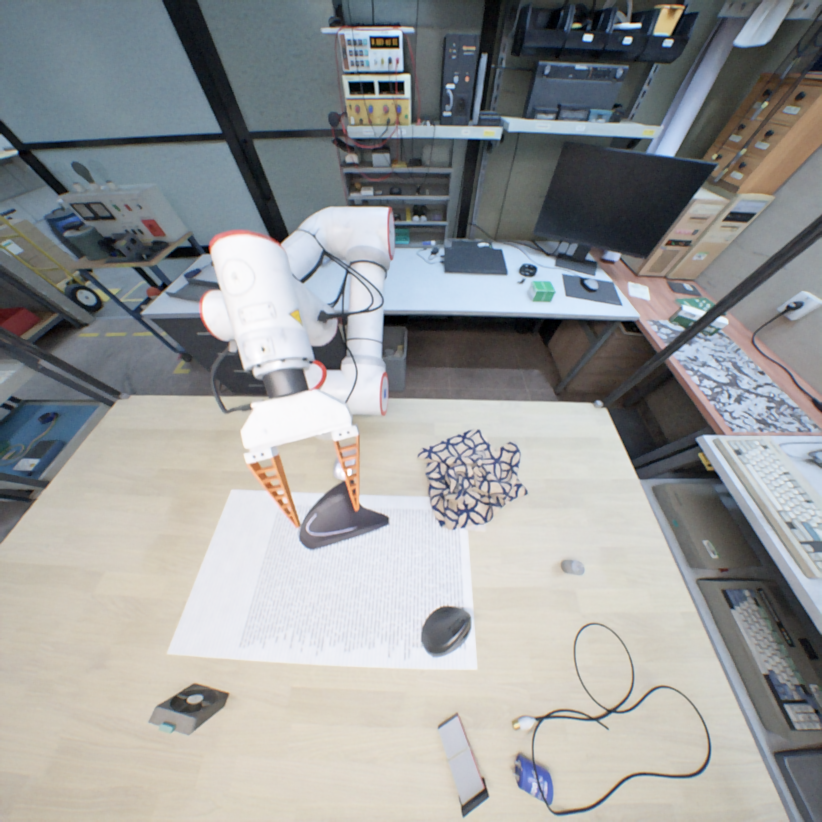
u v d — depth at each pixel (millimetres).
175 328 1171
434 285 1189
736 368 930
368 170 1099
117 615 478
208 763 374
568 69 802
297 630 473
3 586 498
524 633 474
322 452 688
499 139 986
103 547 546
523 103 1060
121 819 340
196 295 1150
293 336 254
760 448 665
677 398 1403
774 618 667
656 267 1262
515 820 347
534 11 796
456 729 391
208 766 373
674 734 394
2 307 1987
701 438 727
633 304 1161
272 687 427
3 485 891
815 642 677
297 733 396
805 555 526
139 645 453
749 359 960
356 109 845
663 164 895
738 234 1091
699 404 846
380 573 531
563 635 471
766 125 871
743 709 608
